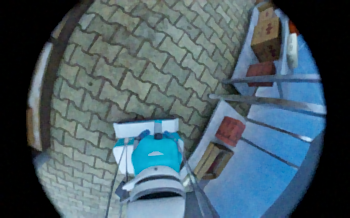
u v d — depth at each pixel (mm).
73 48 343
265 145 777
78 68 400
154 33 505
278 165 577
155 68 591
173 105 718
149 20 460
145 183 64
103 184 697
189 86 717
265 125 649
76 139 510
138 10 408
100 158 625
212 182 1177
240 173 893
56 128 423
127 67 524
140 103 626
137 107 626
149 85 611
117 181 742
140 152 101
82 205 656
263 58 710
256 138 898
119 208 870
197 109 810
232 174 986
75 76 407
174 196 60
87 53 397
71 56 356
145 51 529
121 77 532
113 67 491
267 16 493
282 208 178
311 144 277
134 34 466
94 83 473
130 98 594
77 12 235
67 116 446
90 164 598
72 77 399
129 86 566
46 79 276
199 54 664
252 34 651
